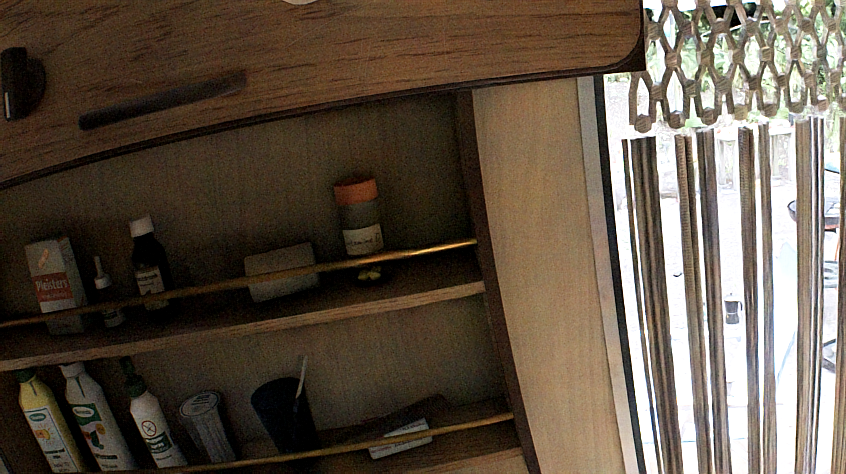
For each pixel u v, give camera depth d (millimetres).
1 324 254
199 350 471
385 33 258
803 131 677
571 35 303
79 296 350
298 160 502
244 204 480
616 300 697
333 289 492
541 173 627
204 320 409
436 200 580
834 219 3733
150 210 424
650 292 670
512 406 541
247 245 488
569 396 696
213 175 458
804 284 726
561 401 692
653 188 643
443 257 575
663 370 693
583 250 667
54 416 324
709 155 652
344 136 521
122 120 178
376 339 574
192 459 452
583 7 302
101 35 177
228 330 402
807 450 847
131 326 379
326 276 525
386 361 583
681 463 738
